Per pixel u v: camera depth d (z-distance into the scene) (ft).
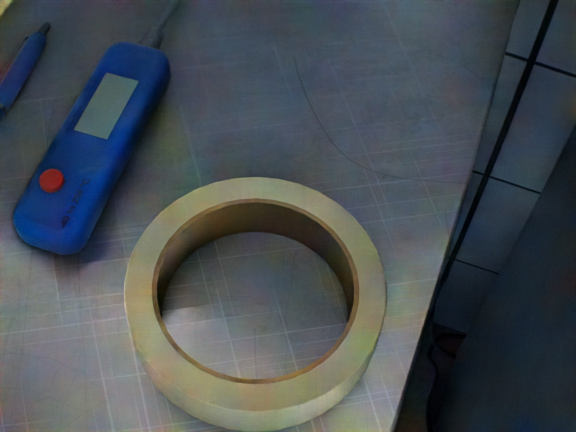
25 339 1.139
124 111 1.283
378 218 1.277
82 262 1.206
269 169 1.310
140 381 1.121
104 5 1.472
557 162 2.824
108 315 1.166
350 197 1.292
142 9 1.471
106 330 1.156
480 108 1.402
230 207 1.185
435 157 1.341
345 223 1.177
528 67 2.545
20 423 1.077
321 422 1.108
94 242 1.224
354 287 1.126
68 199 1.196
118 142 1.254
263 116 1.362
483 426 2.552
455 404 3.505
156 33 1.389
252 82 1.397
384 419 1.115
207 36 1.445
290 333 1.172
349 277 1.159
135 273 1.116
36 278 1.188
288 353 1.156
